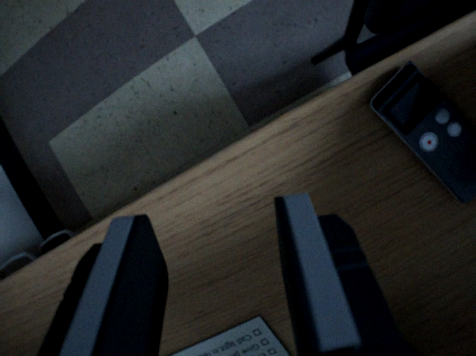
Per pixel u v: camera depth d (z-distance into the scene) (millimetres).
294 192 230
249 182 233
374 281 51
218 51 935
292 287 53
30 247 976
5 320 302
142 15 945
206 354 266
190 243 249
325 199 227
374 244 228
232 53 930
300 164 225
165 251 254
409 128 196
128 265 58
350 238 61
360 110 212
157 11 936
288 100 933
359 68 468
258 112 953
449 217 216
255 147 228
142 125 1013
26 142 1092
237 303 254
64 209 1118
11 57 1038
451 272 223
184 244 250
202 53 943
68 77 1020
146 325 61
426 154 198
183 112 985
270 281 246
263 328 252
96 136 1044
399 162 215
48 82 1034
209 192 239
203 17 921
